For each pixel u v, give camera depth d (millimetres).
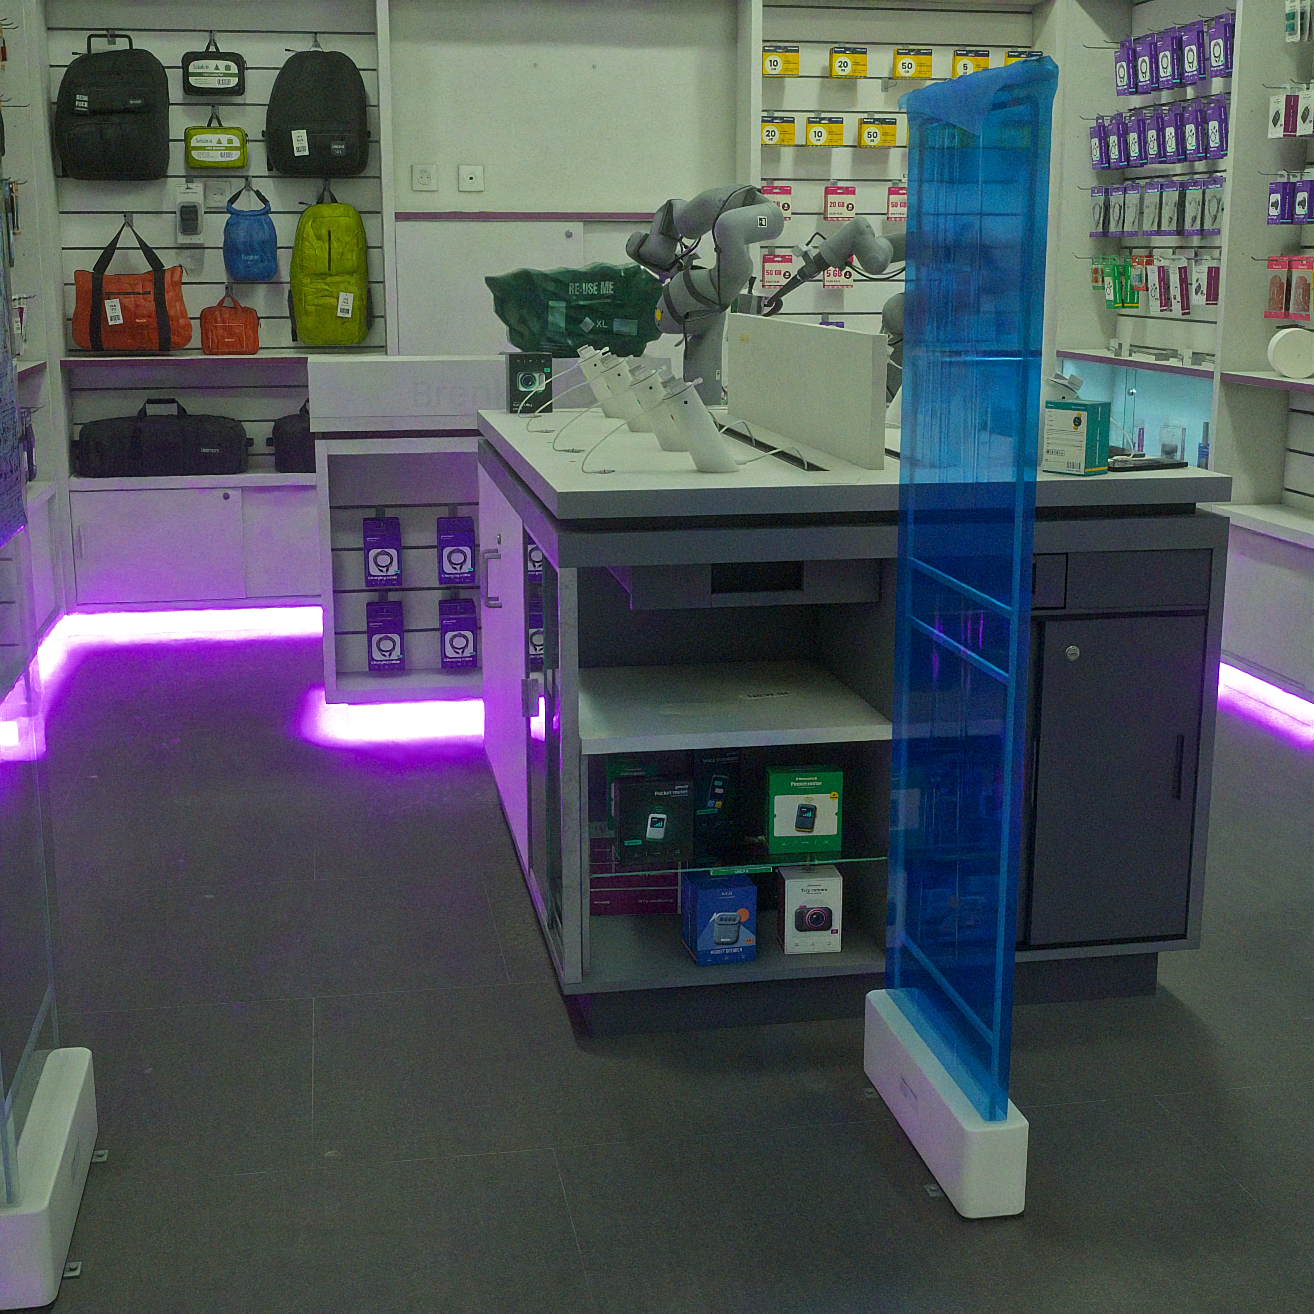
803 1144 2611
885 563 2911
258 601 6111
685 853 2930
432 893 3637
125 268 6016
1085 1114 2700
